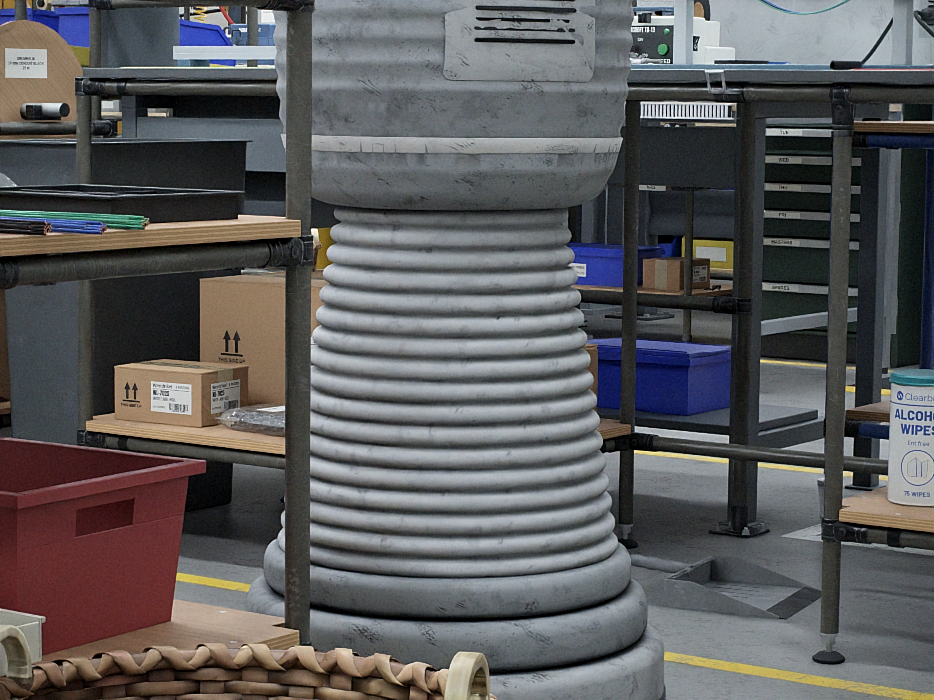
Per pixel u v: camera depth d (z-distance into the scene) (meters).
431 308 3.105
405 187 3.066
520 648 3.065
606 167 3.184
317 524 3.178
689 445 4.506
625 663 3.156
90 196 2.467
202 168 4.877
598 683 3.104
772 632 3.887
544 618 3.100
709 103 6.783
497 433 3.106
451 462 3.091
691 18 3.889
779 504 5.118
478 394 3.102
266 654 2.332
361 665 2.305
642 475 5.493
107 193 2.593
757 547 4.624
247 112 5.677
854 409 4.711
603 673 3.115
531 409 3.130
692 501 5.146
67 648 2.543
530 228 3.170
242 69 4.236
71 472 2.761
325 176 3.124
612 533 3.306
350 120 3.061
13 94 4.988
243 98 5.680
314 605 3.145
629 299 4.557
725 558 4.276
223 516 4.901
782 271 7.967
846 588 4.243
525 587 3.088
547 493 3.135
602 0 3.108
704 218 9.217
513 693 3.043
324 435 3.186
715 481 5.418
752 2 4.338
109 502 2.564
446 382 3.109
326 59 3.068
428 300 3.108
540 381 3.150
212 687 2.340
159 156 4.769
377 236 3.137
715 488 5.321
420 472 3.099
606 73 3.132
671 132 4.881
